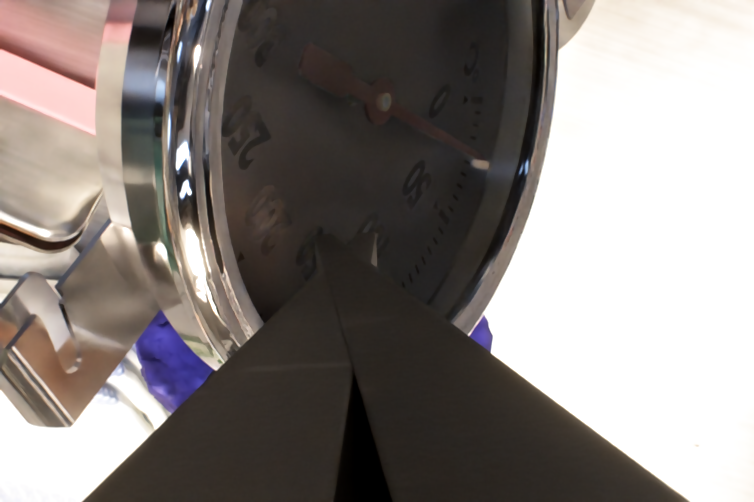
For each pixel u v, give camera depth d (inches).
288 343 4.18
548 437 3.57
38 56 9.04
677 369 9.55
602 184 8.40
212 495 3.43
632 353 9.57
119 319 5.84
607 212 8.57
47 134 8.78
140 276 5.61
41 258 10.55
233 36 5.01
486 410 3.72
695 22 7.28
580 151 8.24
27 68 8.96
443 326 4.21
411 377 3.93
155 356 8.41
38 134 8.76
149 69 5.05
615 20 7.42
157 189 5.08
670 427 10.10
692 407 9.83
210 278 5.16
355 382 3.99
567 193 8.55
